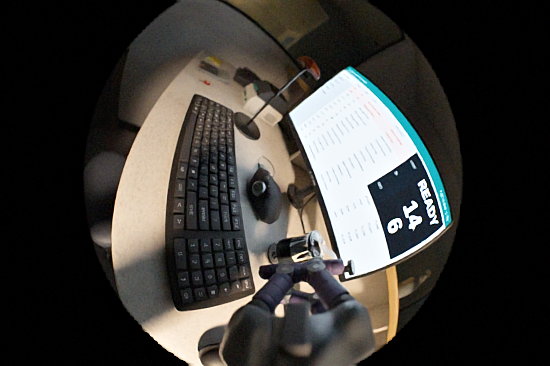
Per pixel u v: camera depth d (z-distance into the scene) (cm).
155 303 7.4
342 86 32.1
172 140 20.2
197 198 18.7
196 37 41.3
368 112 25.9
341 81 32.5
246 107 45.9
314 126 37.3
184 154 19.4
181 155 18.9
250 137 39.9
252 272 21.1
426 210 13.4
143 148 14.9
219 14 33.7
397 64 59.8
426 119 86.6
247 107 46.0
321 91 37.5
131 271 7.2
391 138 21.4
